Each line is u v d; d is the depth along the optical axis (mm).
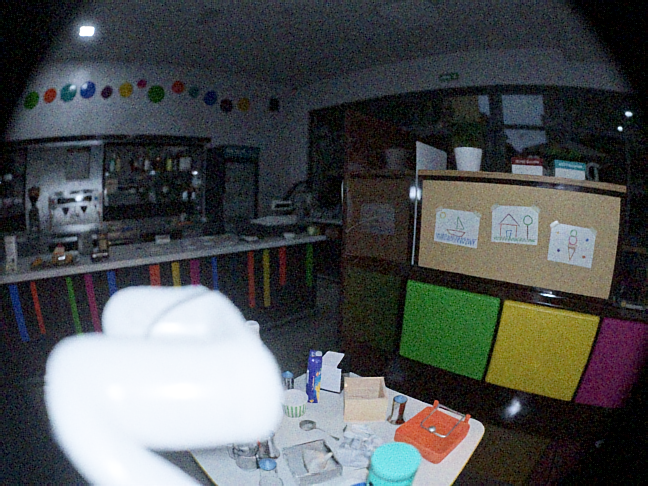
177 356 172
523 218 1069
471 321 1193
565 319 896
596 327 794
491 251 1184
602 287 828
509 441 850
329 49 3532
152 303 254
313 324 3120
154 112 3532
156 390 148
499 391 1128
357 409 712
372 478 354
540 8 1656
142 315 241
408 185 1352
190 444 158
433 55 3409
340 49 3522
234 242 2351
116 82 2987
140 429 134
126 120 3248
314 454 533
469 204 1237
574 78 2213
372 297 1242
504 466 724
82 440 89
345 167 1046
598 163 3680
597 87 2023
